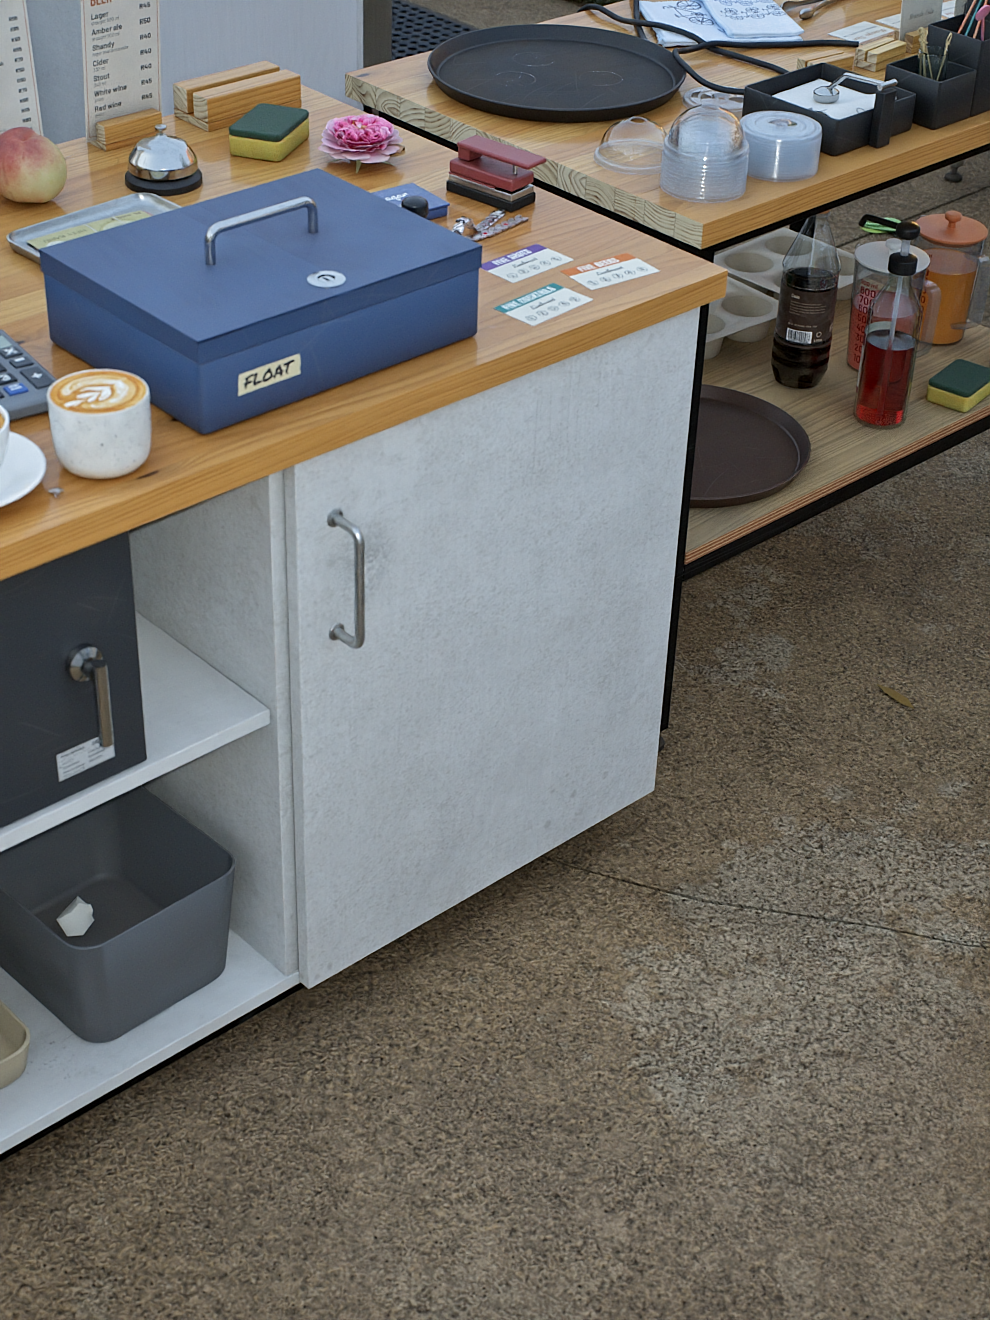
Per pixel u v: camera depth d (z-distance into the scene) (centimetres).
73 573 180.3
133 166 228.7
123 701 191.3
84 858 233.7
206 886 213.3
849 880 254.0
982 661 294.4
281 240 196.3
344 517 195.4
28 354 192.5
